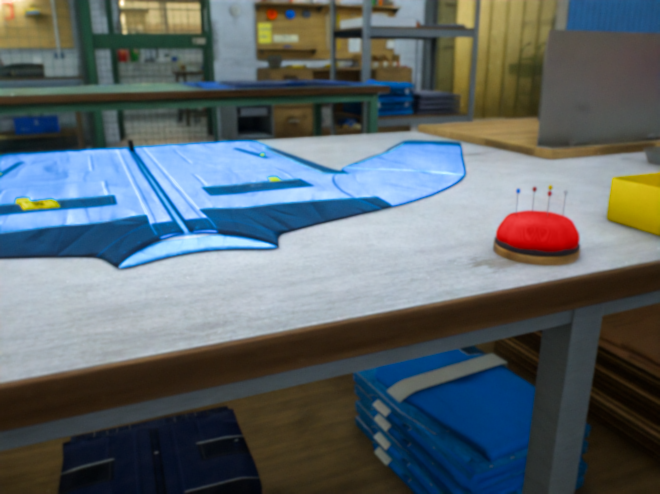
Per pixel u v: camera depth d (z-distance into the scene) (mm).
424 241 595
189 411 1245
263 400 1285
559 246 521
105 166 993
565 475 634
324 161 1060
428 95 3248
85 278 498
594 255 551
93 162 1033
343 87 2586
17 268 522
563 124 1113
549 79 1069
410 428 996
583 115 1126
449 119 3285
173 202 742
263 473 1058
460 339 518
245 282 488
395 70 6930
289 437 1159
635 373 1109
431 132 1422
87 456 897
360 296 458
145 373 365
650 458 1090
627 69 1138
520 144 1139
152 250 563
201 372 380
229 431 964
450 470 897
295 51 6859
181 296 459
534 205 739
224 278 497
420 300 450
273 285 481
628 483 1026
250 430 1181
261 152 1136
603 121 1151
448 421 978
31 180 883
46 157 1092
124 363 359
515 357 1414
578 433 622
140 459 890
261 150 1162
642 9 8734
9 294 464
